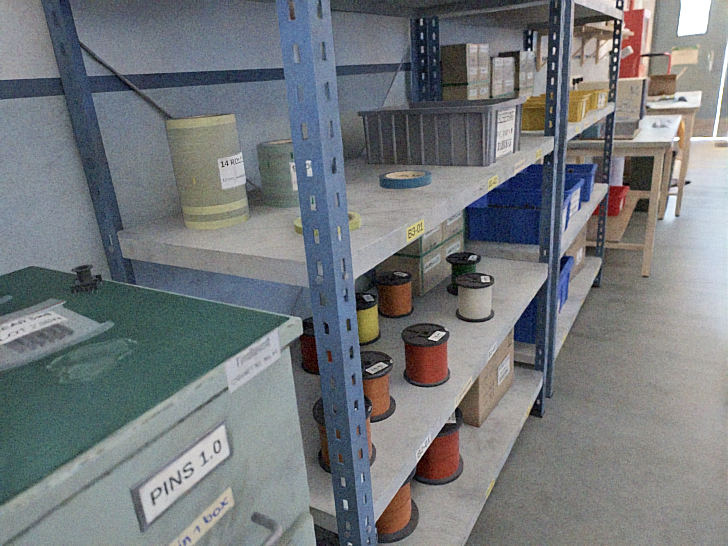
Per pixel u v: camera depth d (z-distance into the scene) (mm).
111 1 845
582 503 1498
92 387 427
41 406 406
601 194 2554
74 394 419
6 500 314
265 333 498
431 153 1244
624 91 3572
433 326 1140
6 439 370
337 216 622
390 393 1086
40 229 793
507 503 1519
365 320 1272
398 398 1067
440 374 1098
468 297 1349
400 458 900
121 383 430
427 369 1086
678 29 7186
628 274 3045
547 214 1836
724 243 3408
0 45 720
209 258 743
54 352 492
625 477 1579
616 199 3407
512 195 2130
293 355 1268
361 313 1262
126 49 877
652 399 1925
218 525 468
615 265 3191
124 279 862
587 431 1787
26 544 323
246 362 468
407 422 991
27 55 750
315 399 1086
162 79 942
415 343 1068
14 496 318
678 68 7331
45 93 776
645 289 2832
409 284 1414
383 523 1227
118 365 459
